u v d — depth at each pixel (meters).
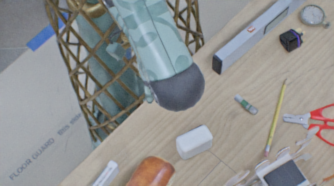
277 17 1.214
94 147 1.790
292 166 1.012
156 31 0.733
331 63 1.211
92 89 2.056
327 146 1.128
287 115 1.151
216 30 2.149
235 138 1.143
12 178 1.916
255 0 1.287
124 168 1.122
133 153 1.135
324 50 1.225
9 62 2.120
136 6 0.722
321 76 1.198
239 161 1.121
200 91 0.766
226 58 1.165
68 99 2.041
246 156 1.125
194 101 0.766
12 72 2.097
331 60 1.214
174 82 0.748
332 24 1.254
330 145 1.129
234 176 0.970
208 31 2.148
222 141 1.141
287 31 1.218
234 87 1.193
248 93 1.186
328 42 1.234
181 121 1.163
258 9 1.276
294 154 1.066
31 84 2.073
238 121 1.159
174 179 1.109
